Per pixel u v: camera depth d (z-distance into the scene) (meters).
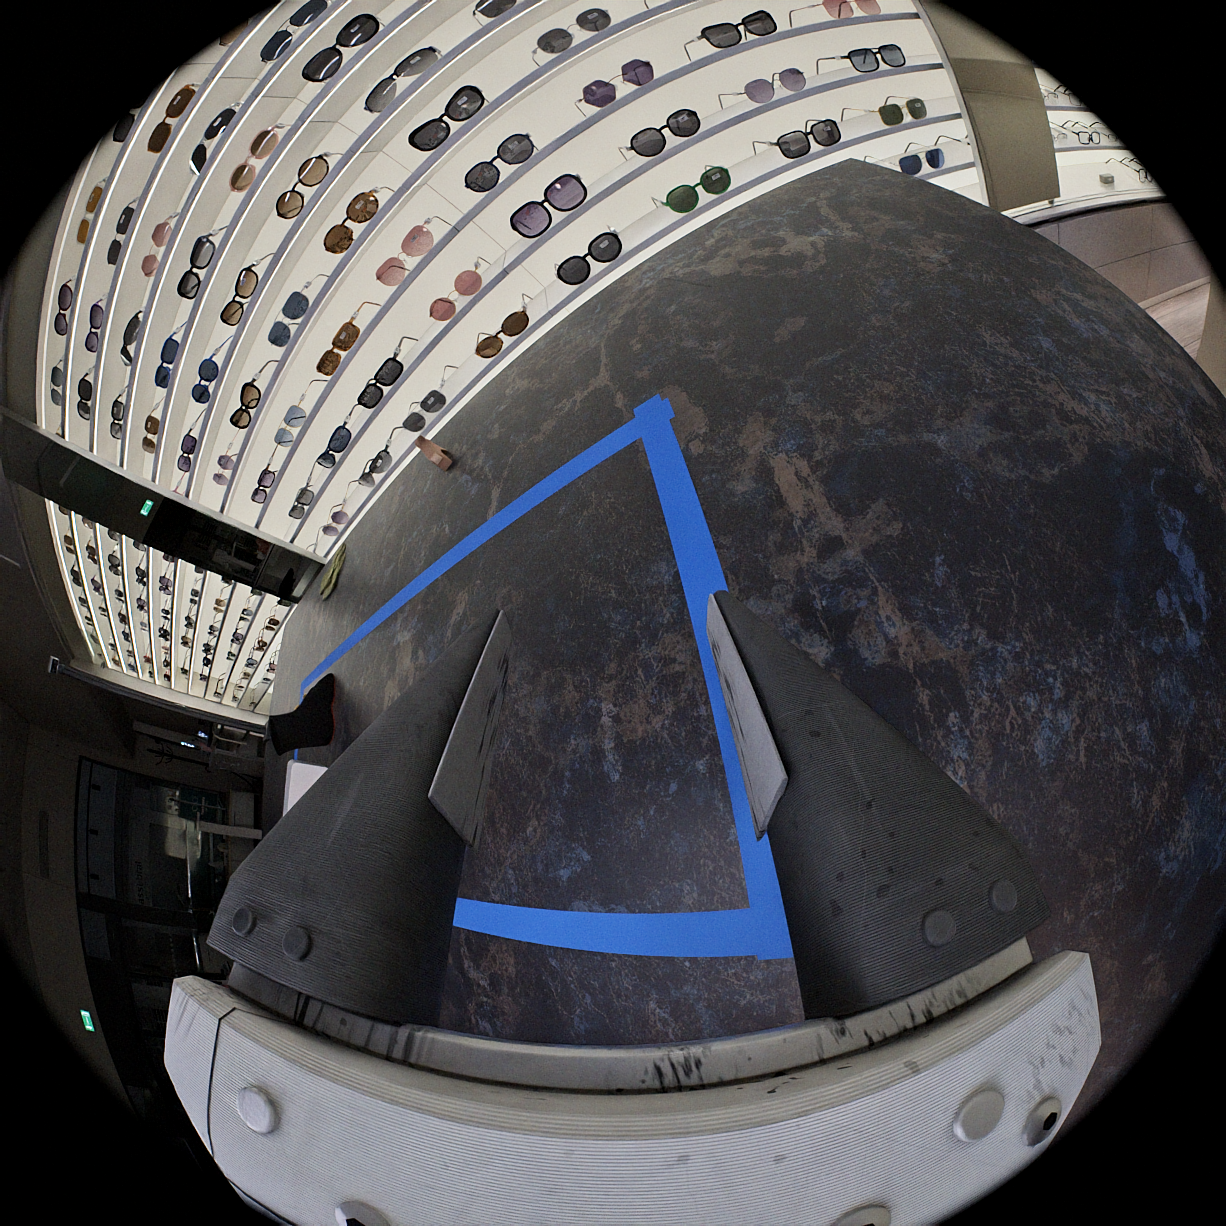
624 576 0.310
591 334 0.475
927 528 0.188
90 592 0.885
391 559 0.624
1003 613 0.152
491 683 0.086
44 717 1.675
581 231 0.626
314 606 0.912
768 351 0.292
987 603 0.159
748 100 0.352
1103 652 0.110
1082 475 0.129
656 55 0.288
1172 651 0.079
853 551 0.213
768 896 0.181
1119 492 0.111
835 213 0.290
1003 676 0.145
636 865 0.231
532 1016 0.228
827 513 0.229
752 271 0.336
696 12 0.188
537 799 0.294
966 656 0.160
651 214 0.587
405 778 0.056
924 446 0.198
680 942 0.197
